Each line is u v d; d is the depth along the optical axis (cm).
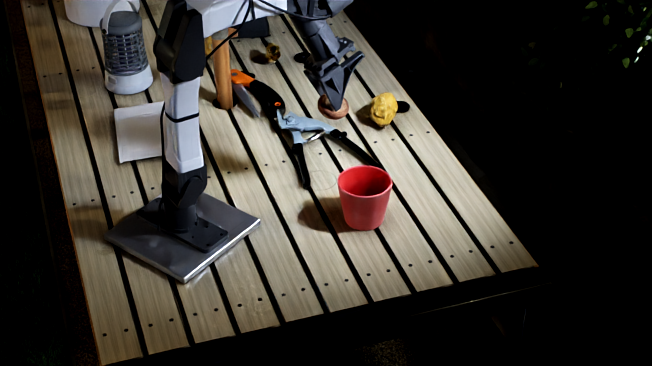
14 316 308.3
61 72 266.6
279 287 197.6
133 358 185.3
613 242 239.5
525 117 269.9
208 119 245.0
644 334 223.7
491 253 201.7
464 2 302.9
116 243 209.4
